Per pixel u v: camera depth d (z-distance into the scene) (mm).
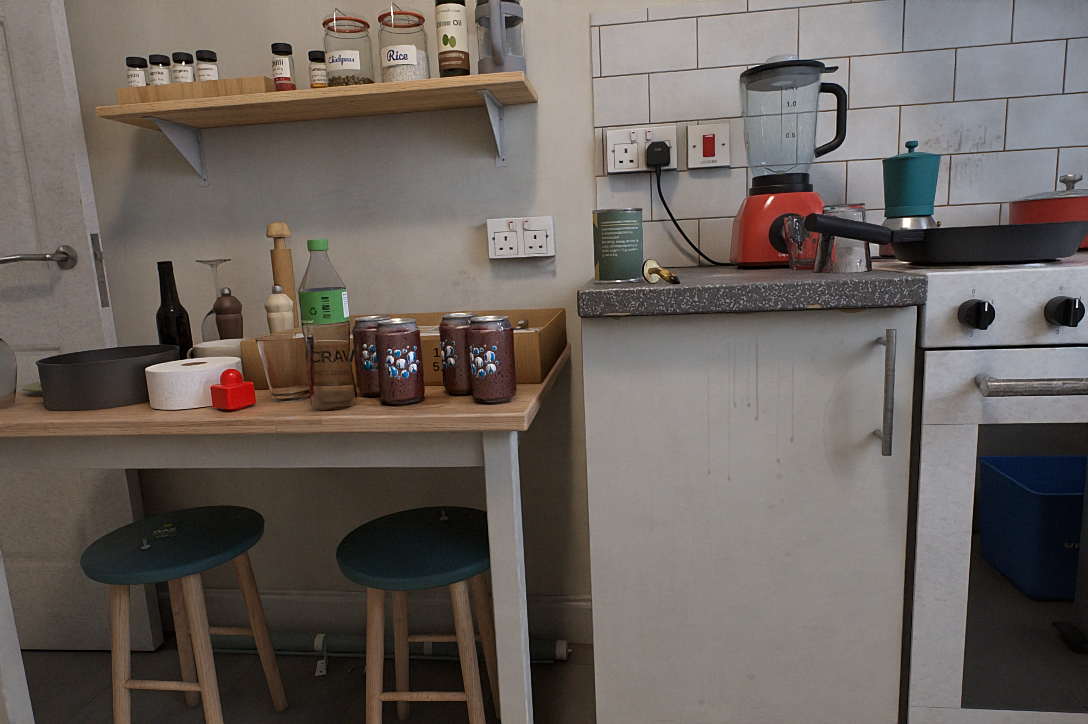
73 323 1581
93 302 1567
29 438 1068
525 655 1016
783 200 1227
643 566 1008
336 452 1004
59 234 1546
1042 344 881
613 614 1027
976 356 887
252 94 1353
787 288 883
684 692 1035
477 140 1508
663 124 1446
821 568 973
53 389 1068
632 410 968
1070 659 1126
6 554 1713
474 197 1530
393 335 966
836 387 926
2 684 1146
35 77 1488
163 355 1136
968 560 934
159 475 1761
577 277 1532
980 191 1390
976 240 910
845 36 1372
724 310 899
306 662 1650
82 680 1622
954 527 929
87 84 1601
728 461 963
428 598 1712
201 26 1542
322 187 1571
